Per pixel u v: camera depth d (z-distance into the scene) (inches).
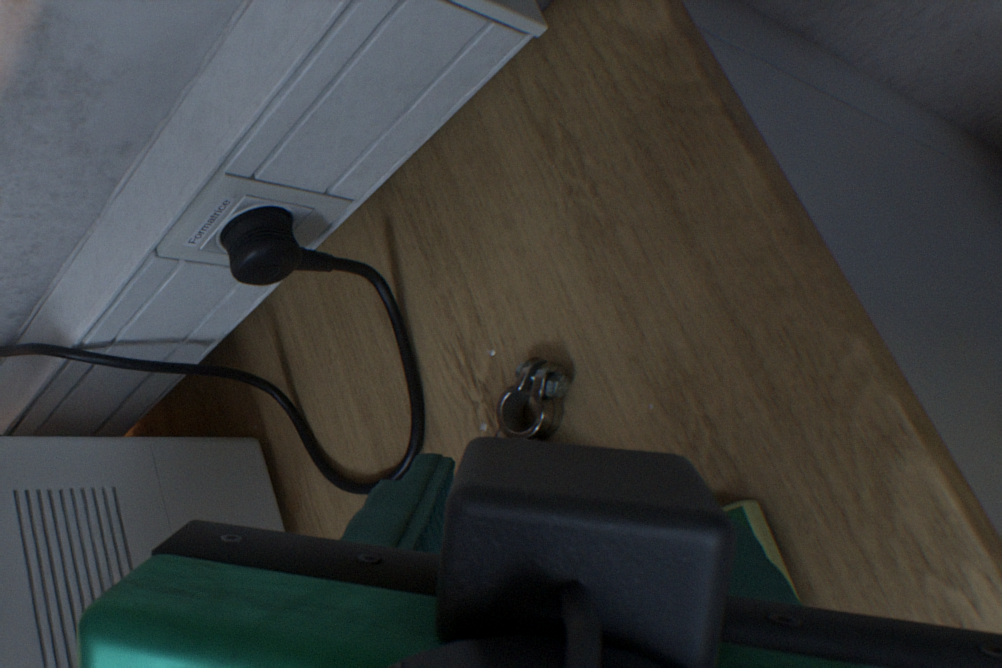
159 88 16.62
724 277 14.24
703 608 3.90
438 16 13.91
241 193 16.91
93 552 19.82
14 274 21.01
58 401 23.34
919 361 13.76
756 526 13.36
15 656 17.71
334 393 21.86
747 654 4.38
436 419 19.17
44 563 18.93
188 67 16.31
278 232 17.54
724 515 3.91
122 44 15.44
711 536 3.84
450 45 14.58
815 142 16.31
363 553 5.80
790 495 13.43
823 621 4.87
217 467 22.61
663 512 3.93
